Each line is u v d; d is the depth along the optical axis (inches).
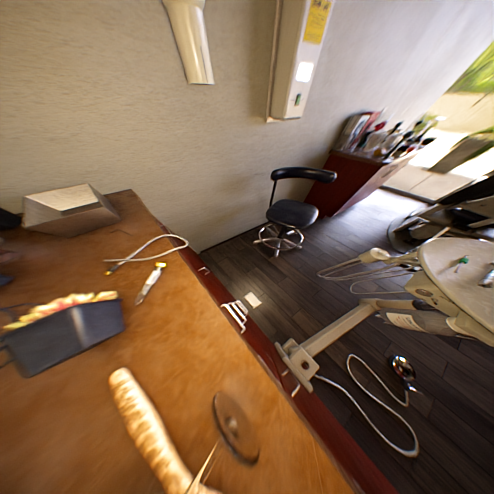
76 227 13.82
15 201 16.05
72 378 7.36
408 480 22.04
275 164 35.25
